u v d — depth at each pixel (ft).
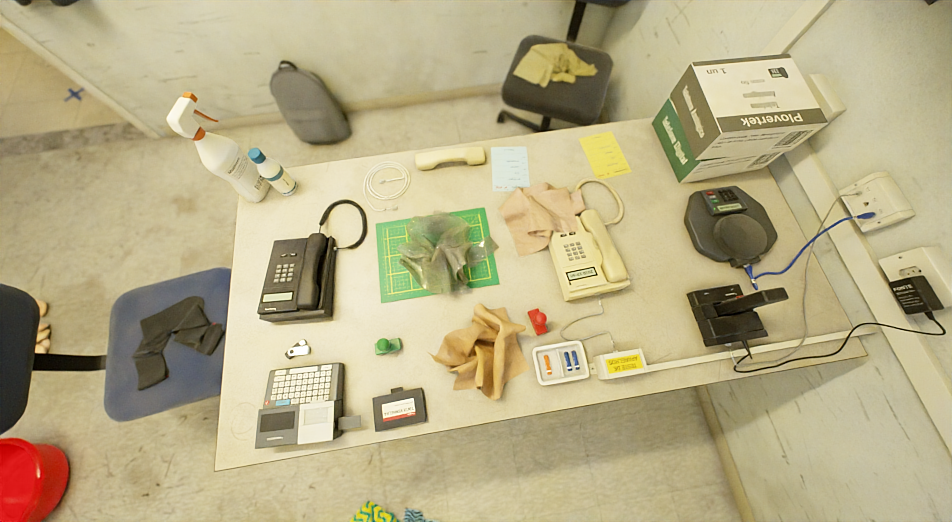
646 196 2.926
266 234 2.832
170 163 5.980
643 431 4.501
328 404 2.225
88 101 6.467
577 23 4.815
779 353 2.481
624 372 2.298
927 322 2.220
